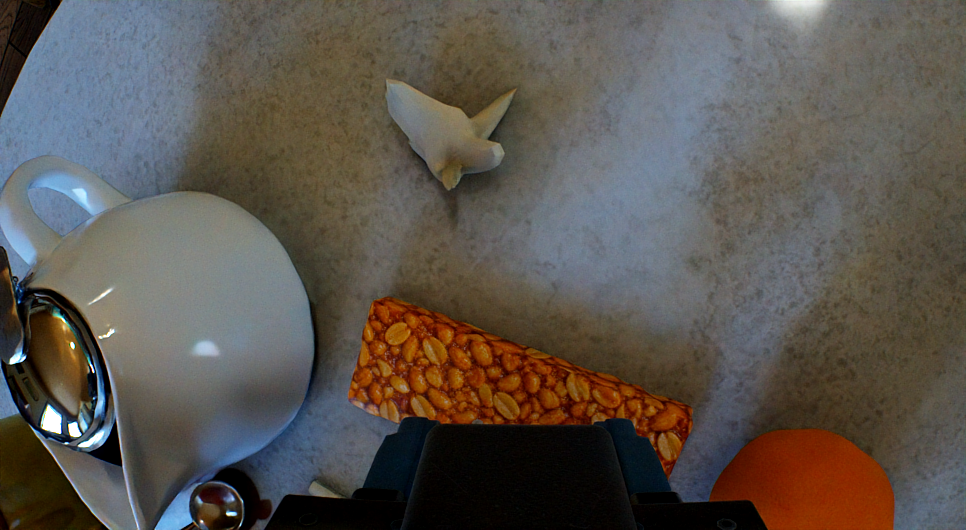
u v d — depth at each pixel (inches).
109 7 10.34
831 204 7.21
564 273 8.47
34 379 6.94
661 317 8.14
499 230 8.66
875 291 7.18
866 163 6.98
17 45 51.19
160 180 10.47
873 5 6.60
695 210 7.78
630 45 7.70
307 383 9.56
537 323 8.70
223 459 8.60
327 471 10.27
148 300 7.35
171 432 7.58
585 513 3.16
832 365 7.49
